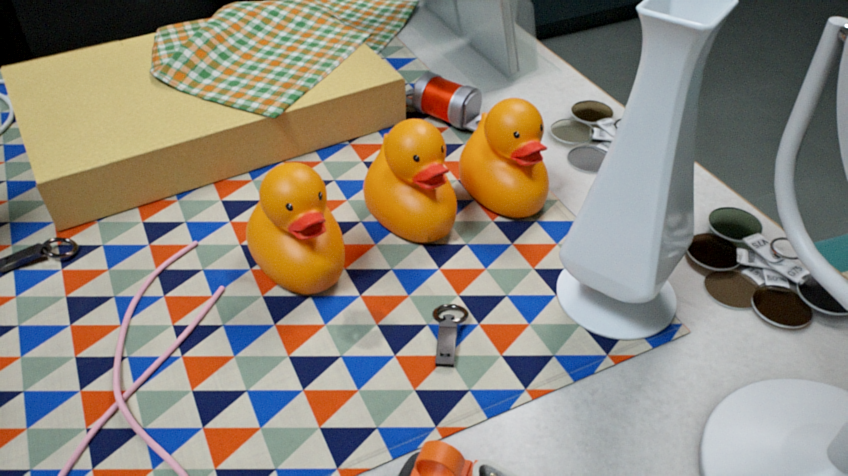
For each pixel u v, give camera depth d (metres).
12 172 0.616
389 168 0.541
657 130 0.391
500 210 0.562
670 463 0.411
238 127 0.585
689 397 0.445
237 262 0.533
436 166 0.505
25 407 0.438
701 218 0.574
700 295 0.511
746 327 0.488
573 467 0.409
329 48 0.678
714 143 1.961
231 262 0.533
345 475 0.404
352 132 0.649
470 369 0.460
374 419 0.432
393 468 0.409
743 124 2.032
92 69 0.652
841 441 0.369
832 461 0.377
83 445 0.414
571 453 0.416
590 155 0.639
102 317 0.493
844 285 0.357
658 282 0.438
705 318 0.494
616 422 0.432
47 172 0.535
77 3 2.059
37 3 2.043
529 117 0.528
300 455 0.414
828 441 0.389
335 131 0.638
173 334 0.481
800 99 0.355
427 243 0.549
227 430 0.426
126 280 0.519
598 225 0.436
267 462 0.410
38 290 0.512
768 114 2.071
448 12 0.801
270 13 0.713
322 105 0.615
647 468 0.409
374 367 0.461
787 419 0.415
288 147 0.622
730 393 0.448
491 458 0.414
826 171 1.866
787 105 2.108
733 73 2.250
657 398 0.445
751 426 0.414
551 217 0.573
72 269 0.528
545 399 0.444
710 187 0.604
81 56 0.670
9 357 0.467
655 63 0.373
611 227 0.432
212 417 0.433
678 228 0.443
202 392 0.446
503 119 0.528
